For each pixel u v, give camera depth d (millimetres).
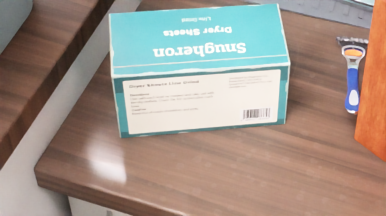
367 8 1085
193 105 922
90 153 925
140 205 899
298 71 1024
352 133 975
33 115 871
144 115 919
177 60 889
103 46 999
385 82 877
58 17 924
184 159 932
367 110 924
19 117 844
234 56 900
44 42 901
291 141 960
